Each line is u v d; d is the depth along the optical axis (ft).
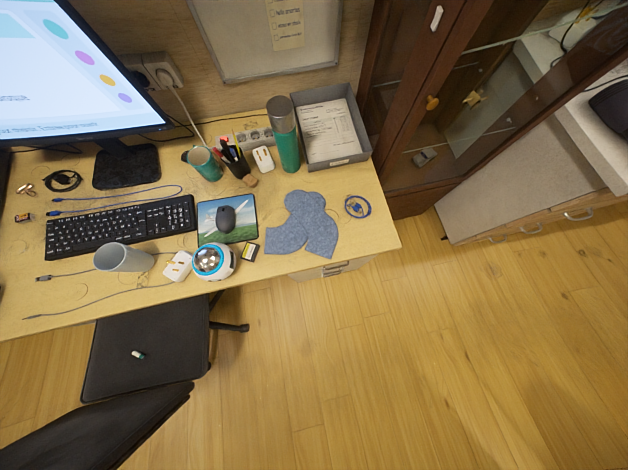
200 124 2.638
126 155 2.425
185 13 1.841
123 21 1.834
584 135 2.150
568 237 4.745
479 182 3.468
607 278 4.502
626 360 4.105
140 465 3.698
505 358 4.086
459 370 4.027
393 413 3.841
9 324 2.006
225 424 3.816
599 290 4.436
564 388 3.970
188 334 2.830
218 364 4.075
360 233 2.221
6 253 2.187
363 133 2.443
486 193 3.388
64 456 1.690
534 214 2.817
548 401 3.912
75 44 1.464
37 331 1.986
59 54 1.499
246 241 2.205
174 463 3.690
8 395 4.023
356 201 2.327
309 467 3.644
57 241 2.147
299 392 3.934
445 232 4.798
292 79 2.493
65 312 2.015
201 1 1.775
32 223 2.274
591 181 2.289
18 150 2.516
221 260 1.837
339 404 3.879
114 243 1.829
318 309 4.342
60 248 2.130
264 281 4.512
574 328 4.239
